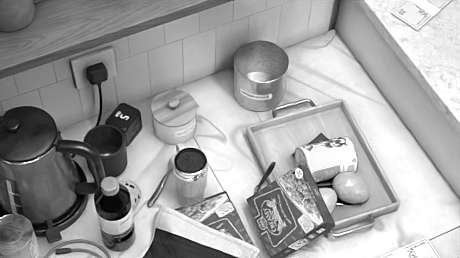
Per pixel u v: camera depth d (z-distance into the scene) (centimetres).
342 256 157.0
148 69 169.6
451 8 167.0
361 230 160.3
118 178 165.4
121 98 173.0
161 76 173.4
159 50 166.5
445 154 163.9
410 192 165.5
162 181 164.1
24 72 153.6
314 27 184.9
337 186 159.0
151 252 155.6
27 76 154.8
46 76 157.2
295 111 176.1
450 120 153.7
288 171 156.6
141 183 164.9
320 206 151.0
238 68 176.7
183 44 168.5
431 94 156.7
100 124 172.7
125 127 164.7
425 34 162.8
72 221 158.5
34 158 142.0
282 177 156.9
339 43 187.2
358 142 171.0
